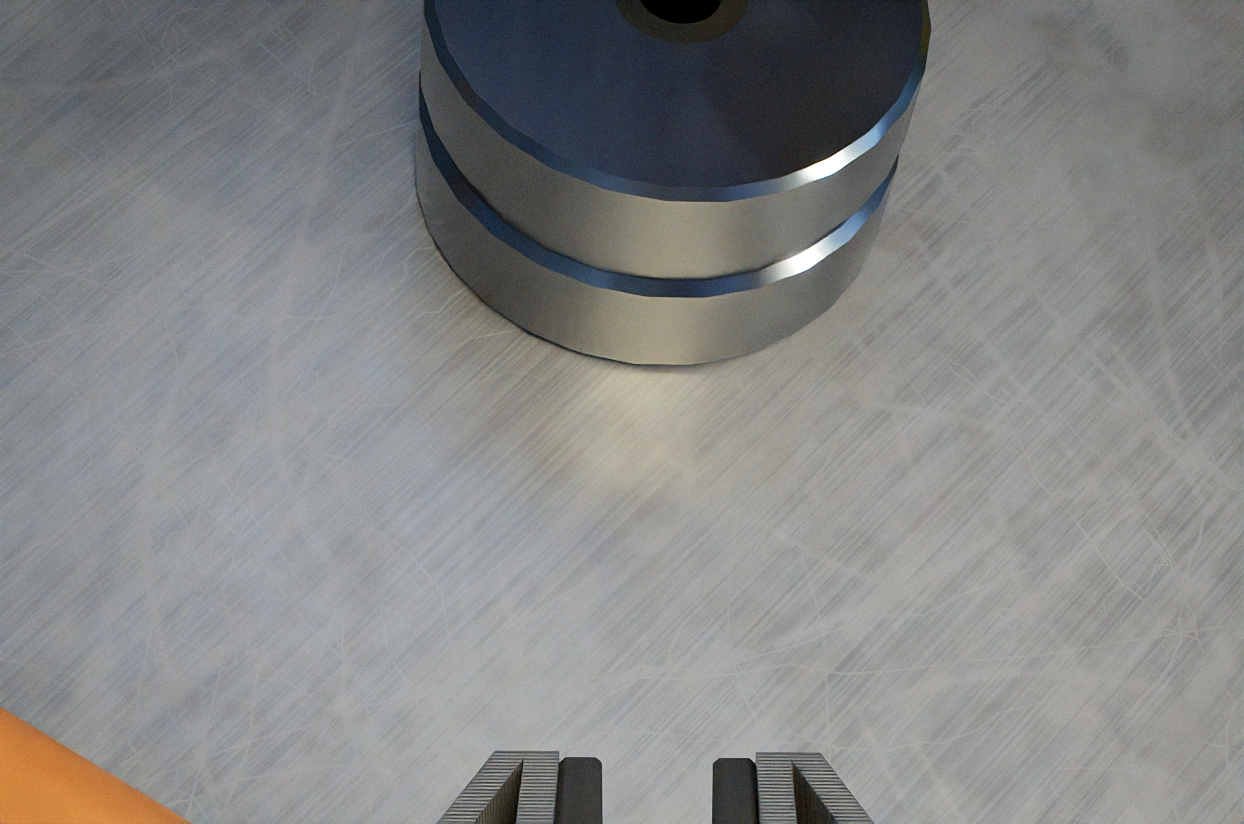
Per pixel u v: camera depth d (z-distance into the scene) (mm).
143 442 273
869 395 283
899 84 261
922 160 295
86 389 275
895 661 271
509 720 265
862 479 278
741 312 274
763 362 283
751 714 267
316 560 270
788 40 262
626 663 268
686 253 263
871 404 282
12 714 239
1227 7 309
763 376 282
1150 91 302
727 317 274
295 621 267
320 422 276
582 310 274
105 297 280
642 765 264
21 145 286
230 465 273
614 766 264
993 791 266
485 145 260
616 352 279
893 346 285
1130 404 285
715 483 277
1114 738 269
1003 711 270
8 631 264
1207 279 293
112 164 286
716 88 259
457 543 272
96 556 268
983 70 301
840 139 258
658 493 276
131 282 281
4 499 269
